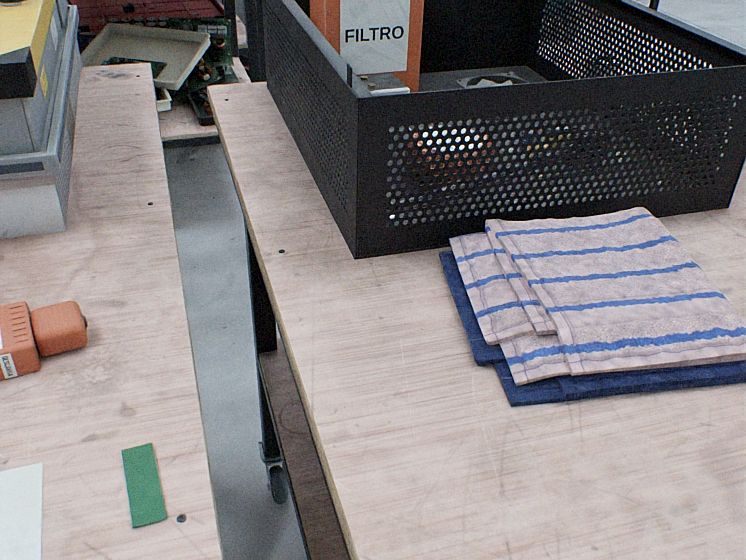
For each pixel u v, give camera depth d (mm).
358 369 529
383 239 647
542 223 647
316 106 716
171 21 2271
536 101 613
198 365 1726
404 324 574
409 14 916
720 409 503
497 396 508
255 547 1321
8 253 645
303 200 739
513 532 416
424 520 421
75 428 475
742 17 4513
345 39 907
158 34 2141
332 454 461
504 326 544
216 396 1641
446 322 577
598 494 440
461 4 1023
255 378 1693
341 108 620
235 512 1383
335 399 502
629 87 631
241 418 1586
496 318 554
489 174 640
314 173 773
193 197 2416
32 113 625
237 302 1937
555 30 1011
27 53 601
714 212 738
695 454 468
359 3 888
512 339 537
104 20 2581
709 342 528
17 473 442
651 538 415
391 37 924
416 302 598
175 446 464
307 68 735
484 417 491
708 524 424
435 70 1067
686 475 454
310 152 778
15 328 518
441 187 633
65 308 542
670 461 463
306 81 745
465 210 654
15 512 418
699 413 499
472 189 644
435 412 494
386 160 603
